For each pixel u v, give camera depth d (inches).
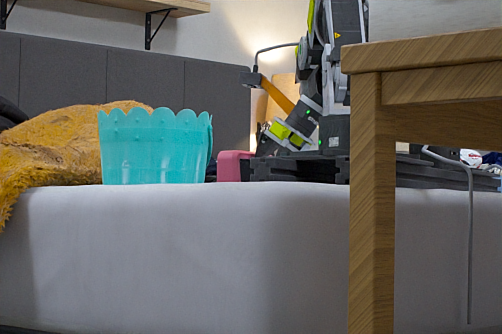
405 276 62.36
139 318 62.83
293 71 181.43
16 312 71.51
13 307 71.76
